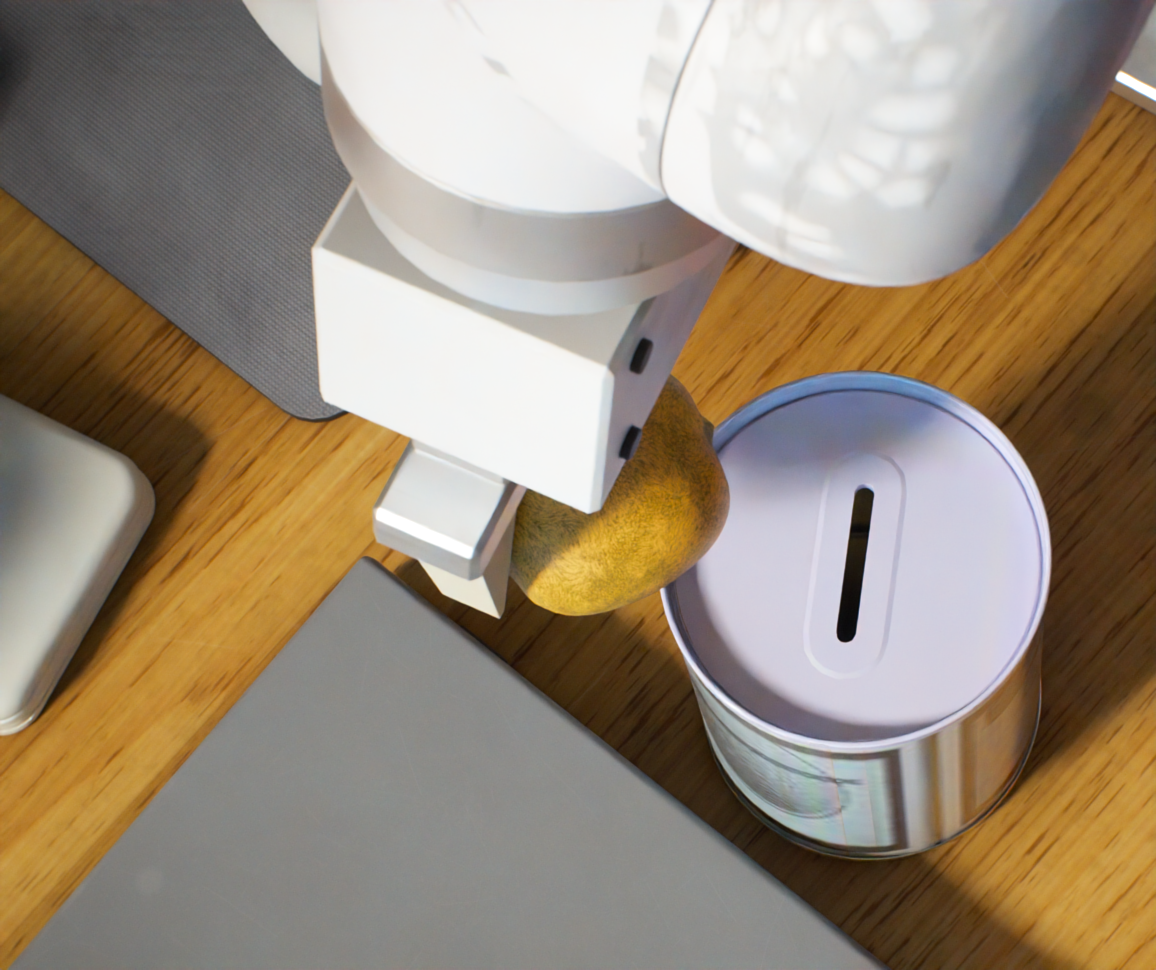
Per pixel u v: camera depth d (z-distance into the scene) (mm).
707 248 495
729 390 769
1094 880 728
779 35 395
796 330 772
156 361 783
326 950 713
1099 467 756
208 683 758
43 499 757
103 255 788
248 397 778
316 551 765
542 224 463
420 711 728
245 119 796
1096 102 422
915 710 636
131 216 791
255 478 772
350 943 713
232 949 715
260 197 789
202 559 767
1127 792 733
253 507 770
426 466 542
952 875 731
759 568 647
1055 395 762
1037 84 398
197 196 791
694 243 480
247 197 790
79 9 809
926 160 402
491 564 568
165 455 776
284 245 785
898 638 641
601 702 749
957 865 732
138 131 797
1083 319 767
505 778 722
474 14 418
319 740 728
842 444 654
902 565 645
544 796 720
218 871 721
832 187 407
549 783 721
